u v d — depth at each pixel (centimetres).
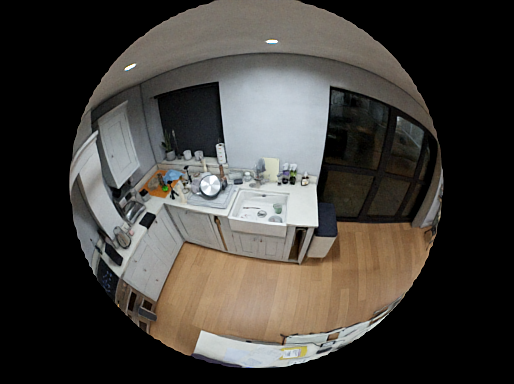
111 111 100.6
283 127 172.8
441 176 114.4
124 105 118.7
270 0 11.8
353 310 134.5
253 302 170.9
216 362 37.1
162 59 65.7
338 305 149.8
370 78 111.2
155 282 156.8
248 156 202.9
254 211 199.3
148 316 104.8
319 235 172.4
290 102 154.7
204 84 167.3
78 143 51.9
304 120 162.9
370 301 135.2
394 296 114.1
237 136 189.9
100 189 104.5
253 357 54.0
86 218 94.7
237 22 31.6
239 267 213.8
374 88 116.7
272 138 183.1
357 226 252.7
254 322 146.4
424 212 182.7
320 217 192.4
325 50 74.8
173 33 26.6
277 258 208.2
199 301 167.5
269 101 158.5
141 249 143.5
